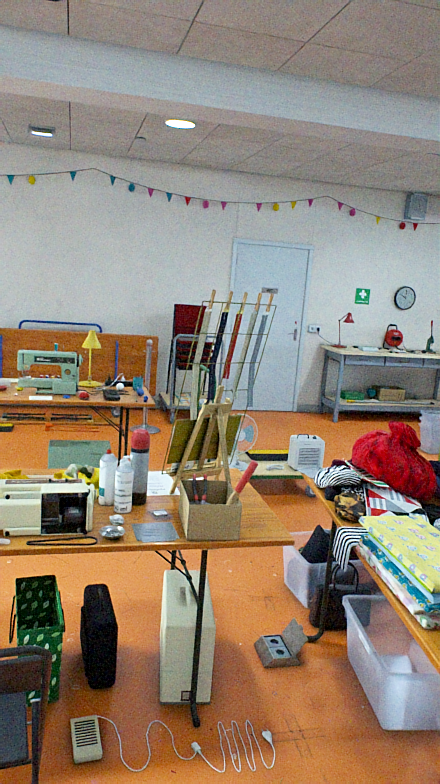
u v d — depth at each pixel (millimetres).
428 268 7891
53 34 3258
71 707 2316
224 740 2213
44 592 2625
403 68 3363
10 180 6457
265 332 7548
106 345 6832
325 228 7447
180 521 2256
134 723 2261
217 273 7247
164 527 2187
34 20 3103
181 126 5104
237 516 2112
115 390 4311
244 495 2576
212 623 2351
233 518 2111
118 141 5935
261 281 7398
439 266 7922
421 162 5787
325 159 6005
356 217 7512
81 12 2958
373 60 3280
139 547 2042
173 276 7130
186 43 3250
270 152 5881
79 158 6618
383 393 7730
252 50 3275
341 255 7570
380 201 7542
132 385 4730
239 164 6642
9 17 3090
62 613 2339
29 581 2593
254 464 2142
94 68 3339
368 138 3980
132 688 2448
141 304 7110
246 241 7235
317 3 2663
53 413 6503
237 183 7079
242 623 2969
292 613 3093
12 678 1439
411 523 2074
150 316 7165
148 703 2371
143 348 6938
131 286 7039
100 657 2381
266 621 3003
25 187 6552
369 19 2781
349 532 2254
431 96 3807
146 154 6493
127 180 6784
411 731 2333
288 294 7515
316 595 2959
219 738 2221
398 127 3820
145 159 6782
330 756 2178
